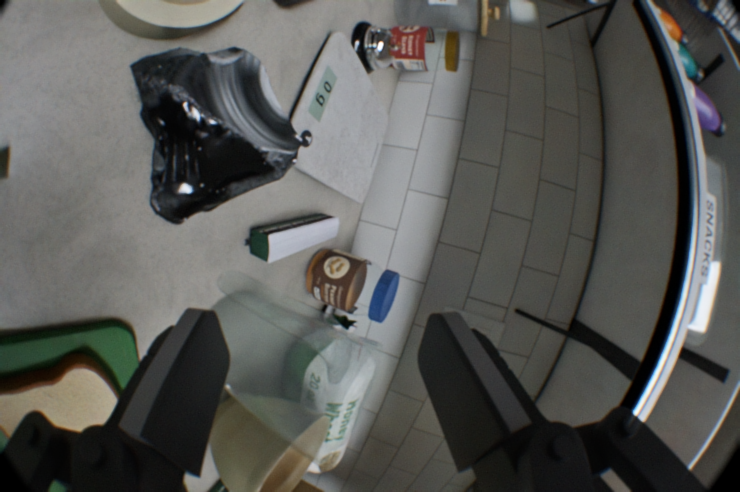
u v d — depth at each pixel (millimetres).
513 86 361
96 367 69
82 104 55
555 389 275
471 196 385
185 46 101
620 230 236
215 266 185
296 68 203
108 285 95
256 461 140
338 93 252
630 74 182
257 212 219
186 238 152
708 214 84
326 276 310
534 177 347
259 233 205
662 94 118
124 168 95
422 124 420
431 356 57
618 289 212
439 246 399
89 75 52
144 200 114
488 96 378
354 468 420
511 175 362
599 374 187
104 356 82
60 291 60
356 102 294
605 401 149
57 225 57
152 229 124
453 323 54
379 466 400
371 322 432
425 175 414
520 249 351
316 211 315
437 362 53
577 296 307
